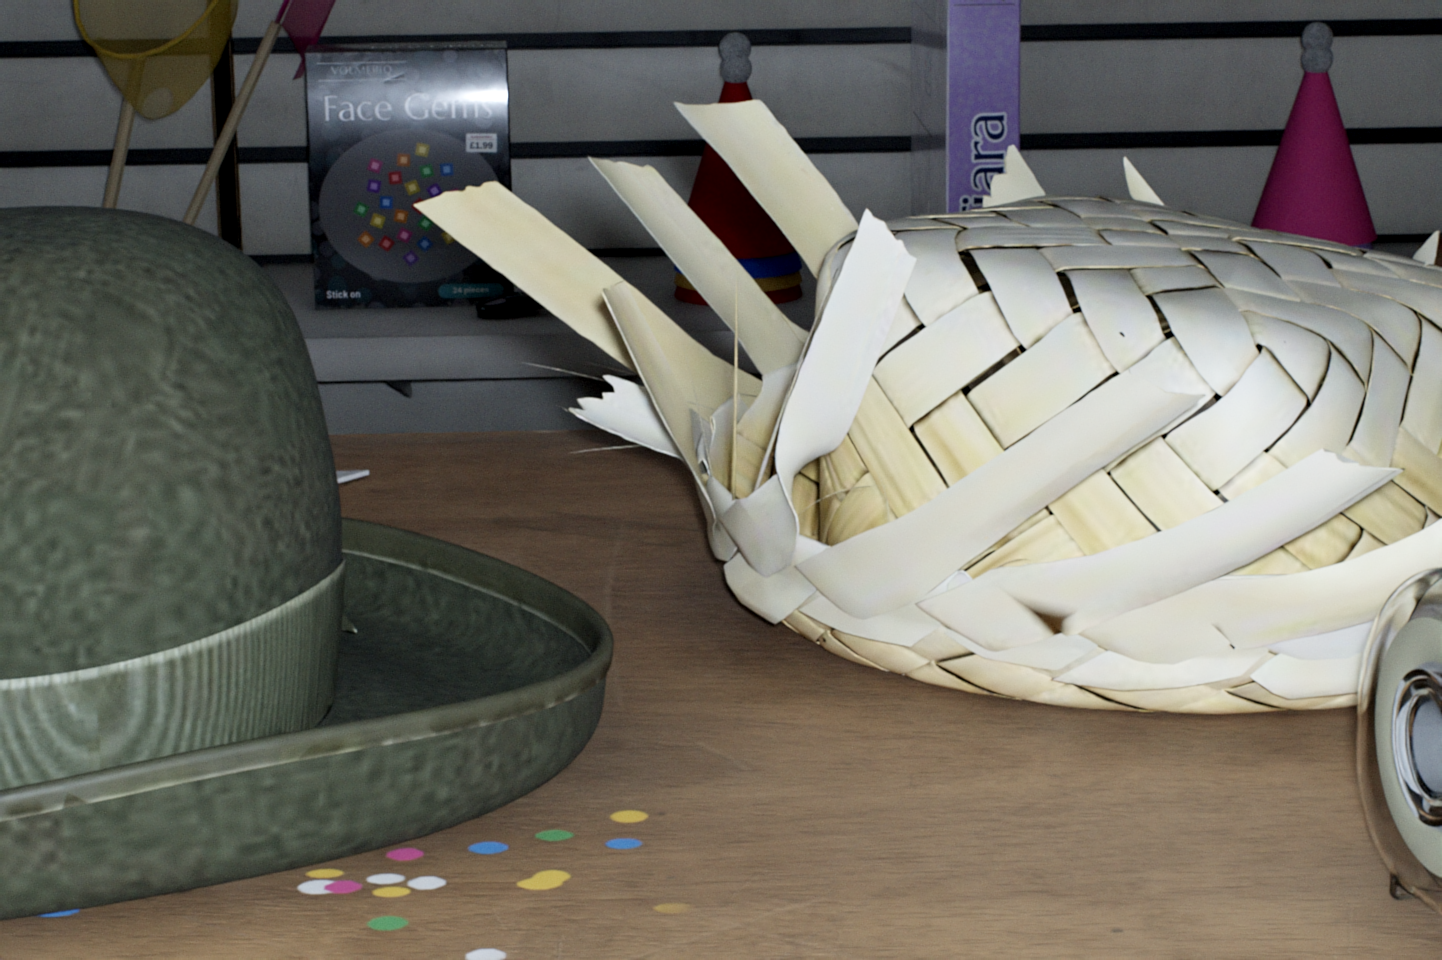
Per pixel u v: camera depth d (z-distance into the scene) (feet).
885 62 9.945
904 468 2.929
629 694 2.839
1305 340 2.790
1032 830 2.502
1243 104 10.016
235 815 2.369
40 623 2.419
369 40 9.916
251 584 2.509
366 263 9.269
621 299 2.771
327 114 9.160
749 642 2.984
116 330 2.489
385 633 3.001
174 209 9.976
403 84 9.155
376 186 9.217
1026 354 2.868
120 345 2.482
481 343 8.895
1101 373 2.819
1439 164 10.083
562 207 10.017
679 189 10.017
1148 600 2.642
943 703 2.805
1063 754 2.672
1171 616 2.661
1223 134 10.079
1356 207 9.326
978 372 2.893
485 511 3.449
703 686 2.859
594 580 3.189
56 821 2.310
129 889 2.352
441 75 9.157
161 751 2.477
